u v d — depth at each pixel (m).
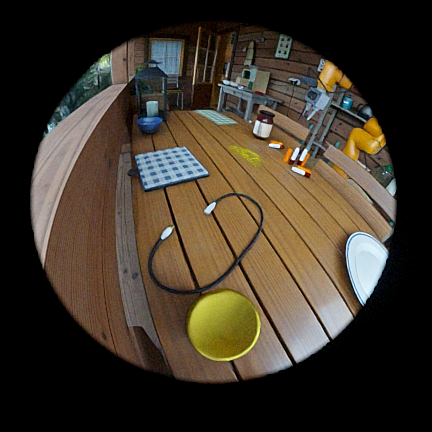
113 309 0.133
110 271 0.168
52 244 0.071
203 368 0.134
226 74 6.286
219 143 0.584
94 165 0.189
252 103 1.737
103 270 0.148
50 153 0.135
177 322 0.177
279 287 0.229
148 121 0.594
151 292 0.200
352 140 0.563
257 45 1.773
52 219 0.079
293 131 0.647
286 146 0.690
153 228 0.280
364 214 0.406
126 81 0.777
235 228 0.307
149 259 0.231
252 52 1.858
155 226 0.284
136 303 0.375
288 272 0.258
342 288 0.227
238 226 0.312
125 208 0.614
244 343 0.099
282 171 0.496
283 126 0.694
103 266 0.152
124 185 0.709
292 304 0.208
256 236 0.292
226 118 0.834
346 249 0.274
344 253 0.289
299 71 1.400
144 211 0.304
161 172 0.381
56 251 0.074
